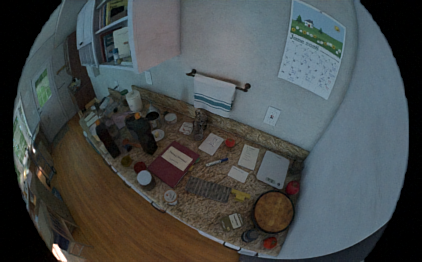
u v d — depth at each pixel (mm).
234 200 668
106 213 1220
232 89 701
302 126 699
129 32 426
